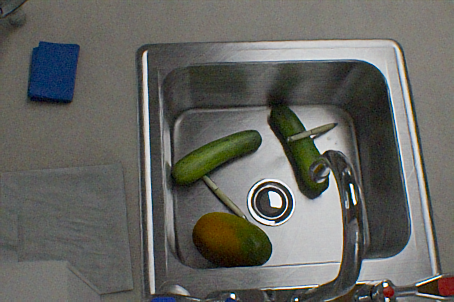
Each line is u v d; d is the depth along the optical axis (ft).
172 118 3.529
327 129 3.534
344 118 3.636
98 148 2.993
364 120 3.474
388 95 3.157
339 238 3.402
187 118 3.591
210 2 3.283
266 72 3.270
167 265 2.819
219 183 3.474
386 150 3.190
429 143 3.080
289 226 3.412
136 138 3.018
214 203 3.436
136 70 3.124
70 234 2.836
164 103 3.211
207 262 3.329
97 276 2.786
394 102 3.135
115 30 3.204
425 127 3.107
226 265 3.125
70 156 2.973
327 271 2.842
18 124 3.014
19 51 3.142
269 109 3.632
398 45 3.239
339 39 3.235
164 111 3.188
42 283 1.308
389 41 3.244
